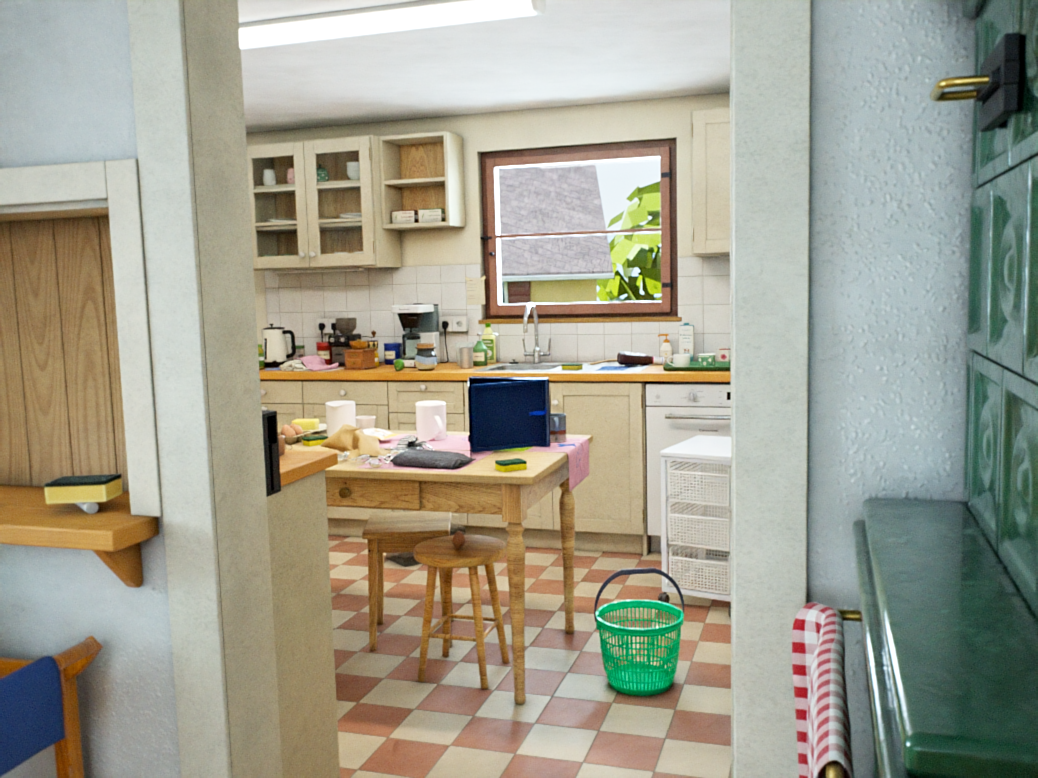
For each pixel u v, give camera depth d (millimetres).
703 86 4739
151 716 1656
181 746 1629
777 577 1294
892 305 1223
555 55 4001
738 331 1272
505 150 5362
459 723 2986
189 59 1492
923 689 667
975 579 900
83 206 1578
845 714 913
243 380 1639
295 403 5231
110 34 1524
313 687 2095
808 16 1202
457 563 3174
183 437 1556
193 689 1607
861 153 1213
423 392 4981
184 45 1480
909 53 1183
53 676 1510
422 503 3114
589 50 3931
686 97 4988
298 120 5385
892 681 700
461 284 5470
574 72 4339
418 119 5443
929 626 784
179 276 1523
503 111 5279
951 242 1194
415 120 5449
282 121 5403
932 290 1206
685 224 5063
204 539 1566
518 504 3007
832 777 793
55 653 1704
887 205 1211
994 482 1013
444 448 3471
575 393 4729
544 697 3155
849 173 1220
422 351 5010
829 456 1267
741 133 1242
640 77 4486
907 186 1201
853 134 1213
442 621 3426
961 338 1203
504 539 4986
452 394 4933
